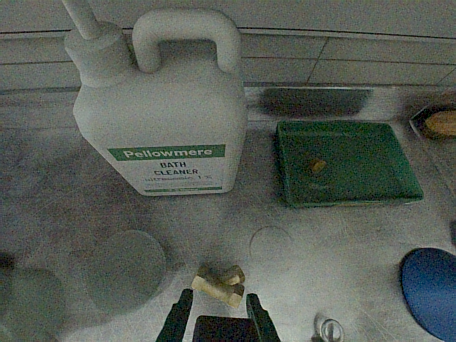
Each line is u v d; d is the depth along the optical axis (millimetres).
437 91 328
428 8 194
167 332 130
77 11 115
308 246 279
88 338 220
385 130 358
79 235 271
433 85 336
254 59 277
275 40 254
